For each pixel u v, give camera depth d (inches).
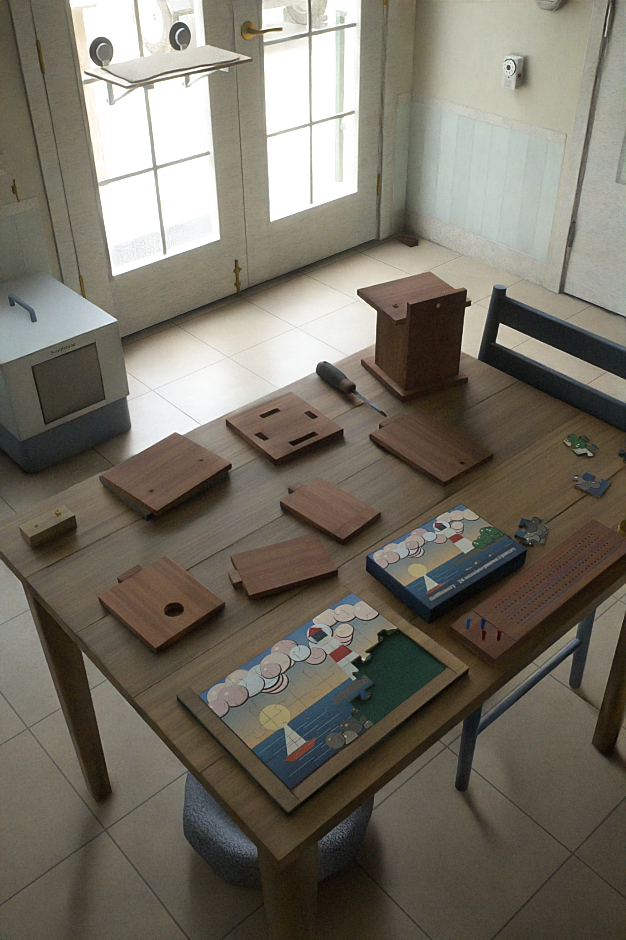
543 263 144.59
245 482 60.64
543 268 145.00
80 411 108.82
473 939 64.74
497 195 145.98
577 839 70.73
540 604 50.48
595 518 57.38
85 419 109.89
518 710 80.51
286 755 43.16
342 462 62.30
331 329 136.09
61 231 118.54
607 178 129.98
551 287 144.82
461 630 49.00
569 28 124.85
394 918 65.98
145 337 134.68
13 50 104.55
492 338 72.04
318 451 63.34
